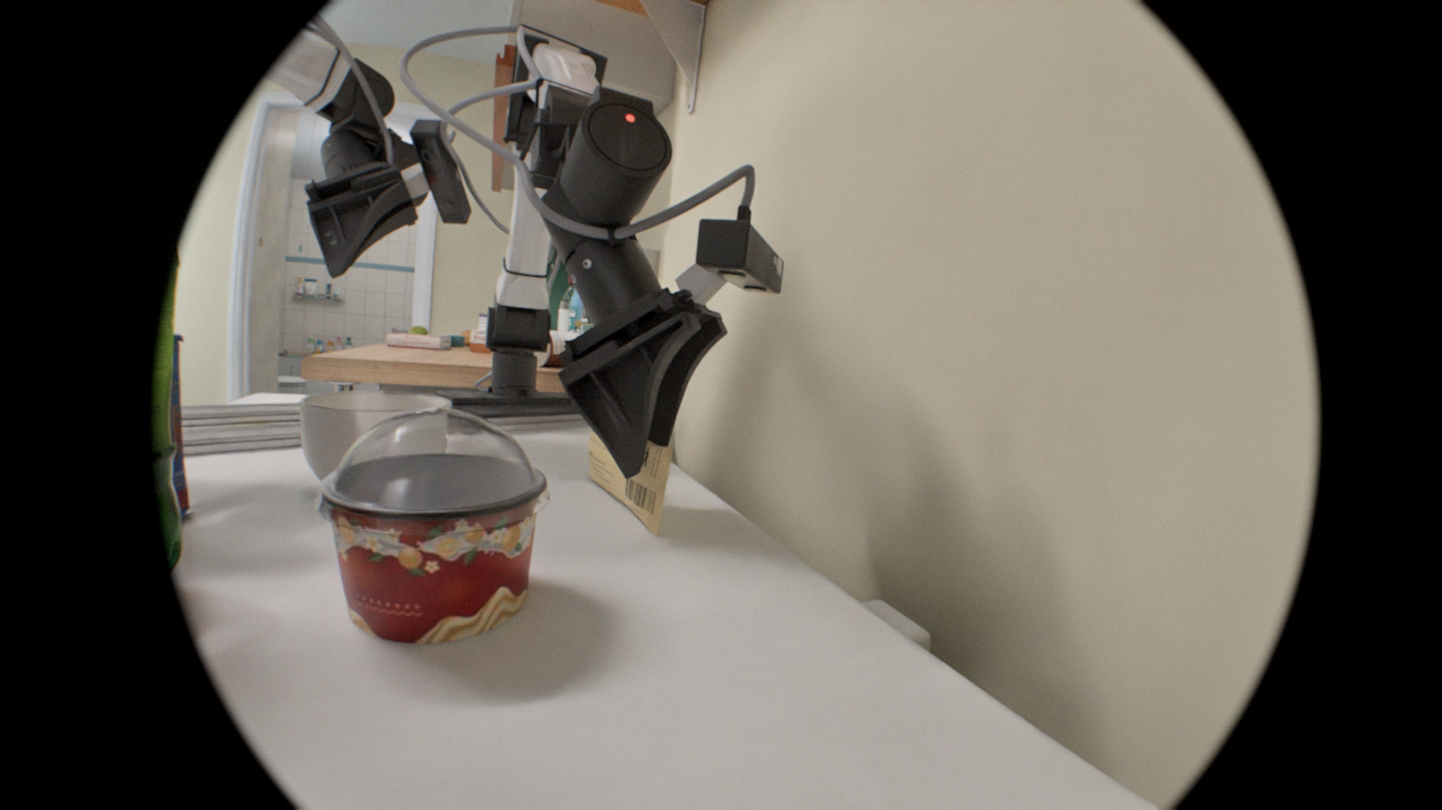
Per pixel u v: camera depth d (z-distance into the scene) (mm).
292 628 186
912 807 142
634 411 344
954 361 352
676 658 210
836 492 466
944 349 360
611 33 878
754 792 144
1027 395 301
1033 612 290
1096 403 262
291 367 4270
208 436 382
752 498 612
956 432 349
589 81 421
